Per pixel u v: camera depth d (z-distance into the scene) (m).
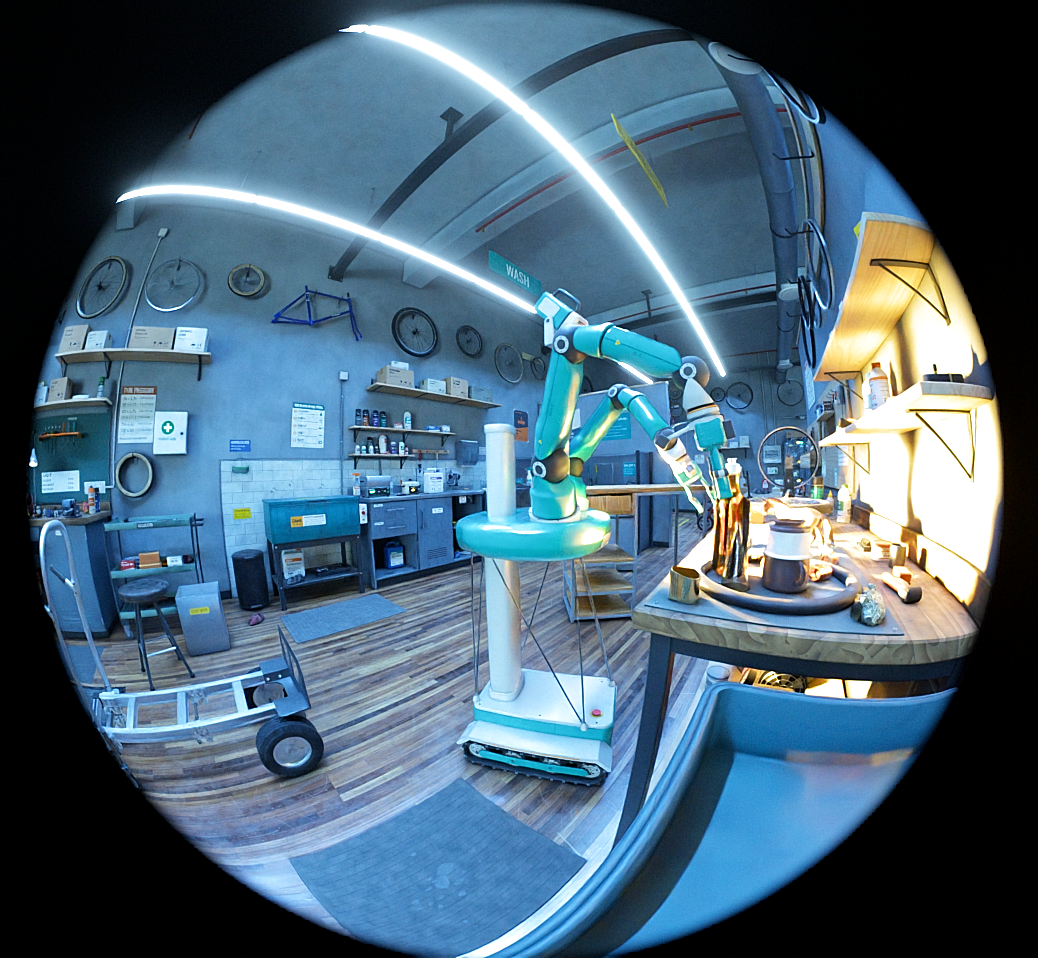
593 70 1.163
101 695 0.428
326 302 3.013
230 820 0.455
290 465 2.848
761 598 0.438
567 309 1.014
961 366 0.215
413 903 0.382
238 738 0.872
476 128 1.445
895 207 0.219
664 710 0.510
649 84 1.206
